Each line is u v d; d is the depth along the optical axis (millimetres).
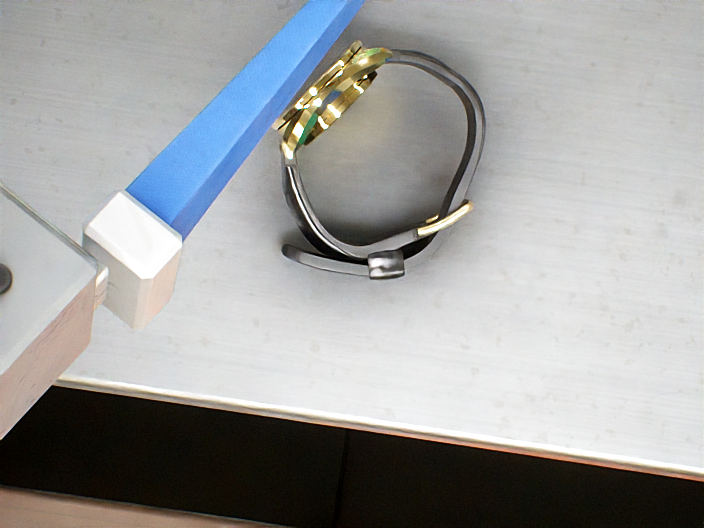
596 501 1449
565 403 579
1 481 1450
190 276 583
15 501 1002
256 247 584
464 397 579
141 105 588
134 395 600
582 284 582
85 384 580
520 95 589
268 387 579
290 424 1455
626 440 577
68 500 1003
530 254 583
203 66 590
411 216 585
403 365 580
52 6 592
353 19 591
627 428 578
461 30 591
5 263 368
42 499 1002
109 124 588
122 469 1451
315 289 582
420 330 581
